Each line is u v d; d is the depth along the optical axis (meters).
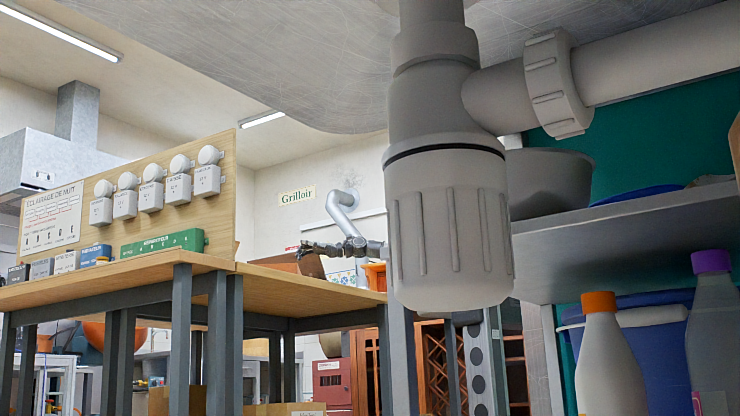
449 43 0.408
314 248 2.953
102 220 2.641
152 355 5.204
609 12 0.523
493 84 0.385
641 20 0.536
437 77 0.396
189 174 2.491
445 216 0.372
